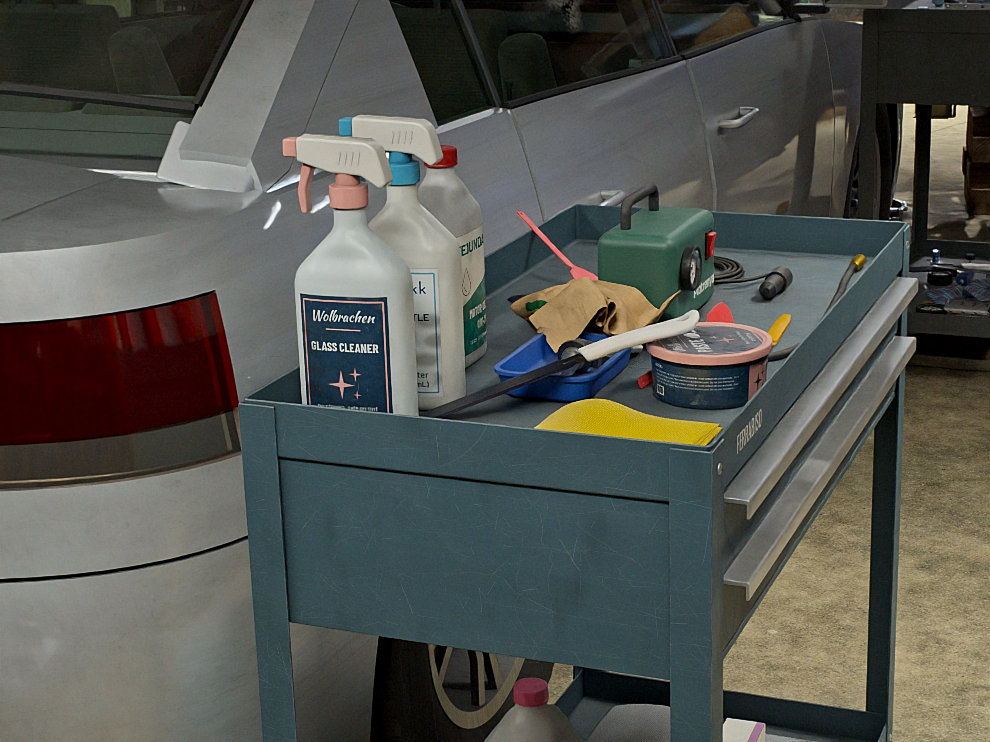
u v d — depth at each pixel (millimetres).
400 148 1729
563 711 2570
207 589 1957
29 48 3512
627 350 1863
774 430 1728
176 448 1936
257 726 2051
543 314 1922
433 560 1646
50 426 1887
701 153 3367
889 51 4259
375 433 1627
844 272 2253
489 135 2555
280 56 2201
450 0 2624
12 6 3521
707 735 1581
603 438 1543
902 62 4255
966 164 6302
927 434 4119
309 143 1635
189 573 1942
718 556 1552
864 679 2983
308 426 1652
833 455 1876
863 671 3011
